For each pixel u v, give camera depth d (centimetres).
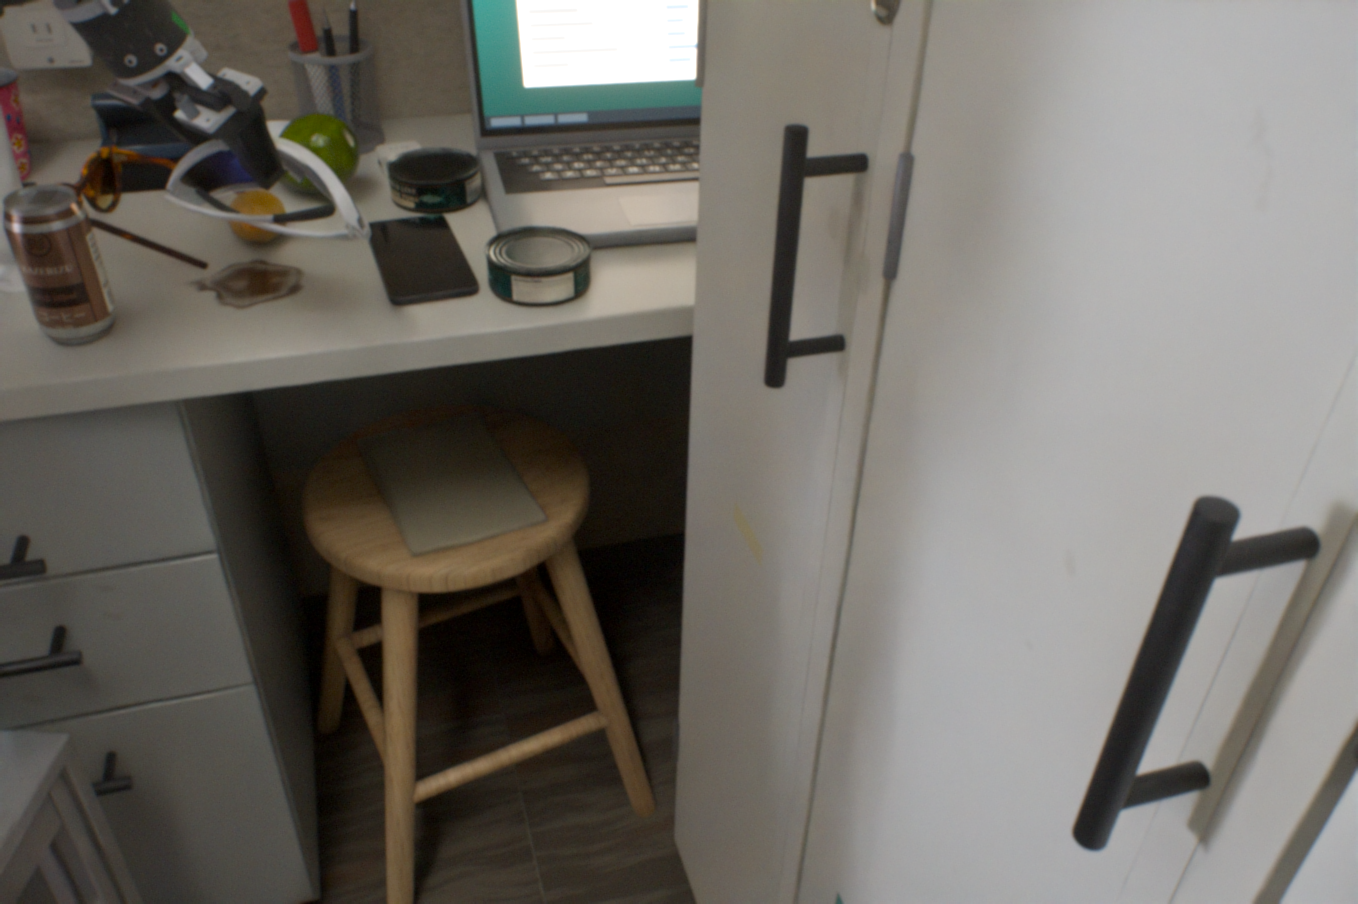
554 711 148.7
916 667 57.5
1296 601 32.1
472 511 110.5
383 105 122.1
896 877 64.3
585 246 90.3
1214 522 28.9
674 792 138.6
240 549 103.6
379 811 135.1
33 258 76.8
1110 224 37.6
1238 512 29.1
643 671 155.0
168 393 80.4
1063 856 46.4
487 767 121.1
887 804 63.9
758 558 80.3
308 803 125.6
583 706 149.6
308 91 119.1
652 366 147.3
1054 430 42.5
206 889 114.4
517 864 129.7
